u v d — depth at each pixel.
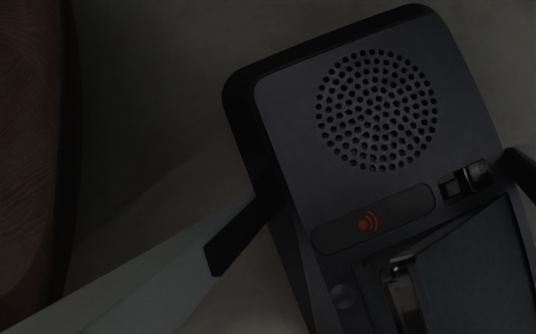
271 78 0.091
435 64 0.086
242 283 0.113
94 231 0.121
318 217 0.087
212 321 0.113
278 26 0.117
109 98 0.124
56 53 0.107
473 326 0.064
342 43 0.090
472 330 0.064
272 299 0.111
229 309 0.113
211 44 0.120
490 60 0.107
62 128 0.068
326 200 0.087
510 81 0.105
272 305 0.111
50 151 0.124
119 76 0.124
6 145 0.128
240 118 0.097
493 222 0.076
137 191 0.120
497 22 0.107
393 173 0.086
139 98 0.122
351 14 0.114
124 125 0.123
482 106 0.083
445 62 0.086
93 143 0.124
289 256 0.093
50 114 0.125
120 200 0.121
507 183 0.081
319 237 0.087
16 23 0.124
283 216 0.092
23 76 0.129
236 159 0.116
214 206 0.116
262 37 0.118
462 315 0.063
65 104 0.069
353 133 0.088
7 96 0.130
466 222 0.071
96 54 0.127
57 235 0.068
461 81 0.085
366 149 0.087
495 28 0.107
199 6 0.122
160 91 0.122
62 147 0.068
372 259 0.095
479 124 0.083
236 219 0.082
